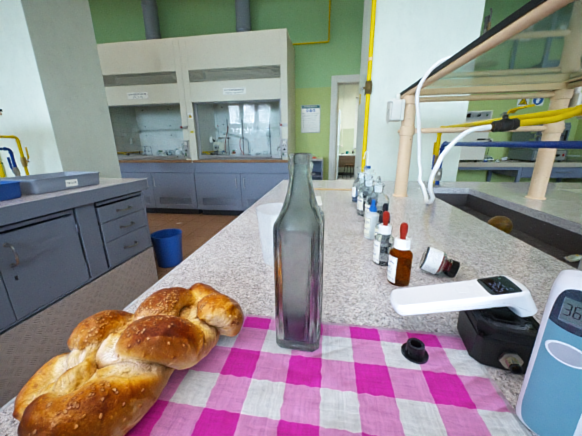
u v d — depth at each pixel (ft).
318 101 13.552
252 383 0.878
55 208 4.266
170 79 11.851
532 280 1.508
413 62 5.006
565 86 3.222
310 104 13.653
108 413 0.657
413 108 3.530
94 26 14.338
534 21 1.377
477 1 4.604
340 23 12.458
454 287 1.069
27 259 3.957
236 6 12.020
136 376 0.753
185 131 12.371
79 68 7.313
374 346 1.031
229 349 1.025
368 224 2.151
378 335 1.090
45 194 4.409
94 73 7.781
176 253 7.861
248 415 0.775
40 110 6.557
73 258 4.678
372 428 0.736
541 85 3.258
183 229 11.367
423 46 4.911
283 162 12.030
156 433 0.730
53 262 4.336
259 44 10.844
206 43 11.162
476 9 4.637
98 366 0.792
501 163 10.899
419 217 2.793
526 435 0.713
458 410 0.782
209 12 13.234
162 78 11.913
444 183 5.036
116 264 5.645
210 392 0.848
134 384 0.727
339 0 12.215
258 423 0.753
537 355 0.674
